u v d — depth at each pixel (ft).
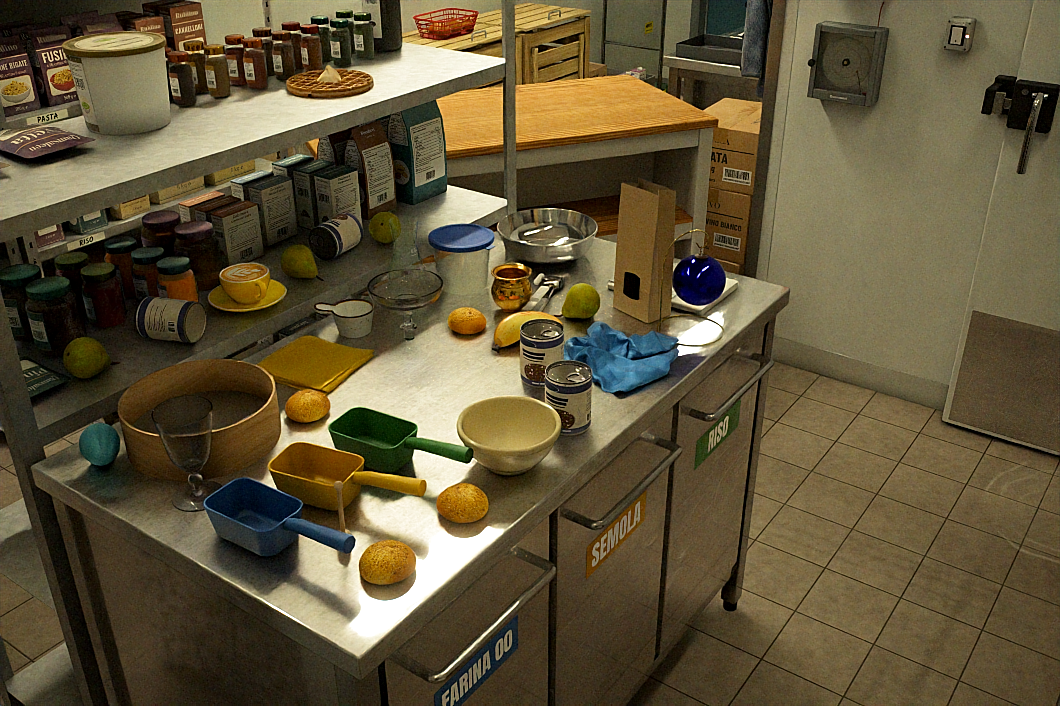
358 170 7.723
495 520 4.839
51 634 8.217
